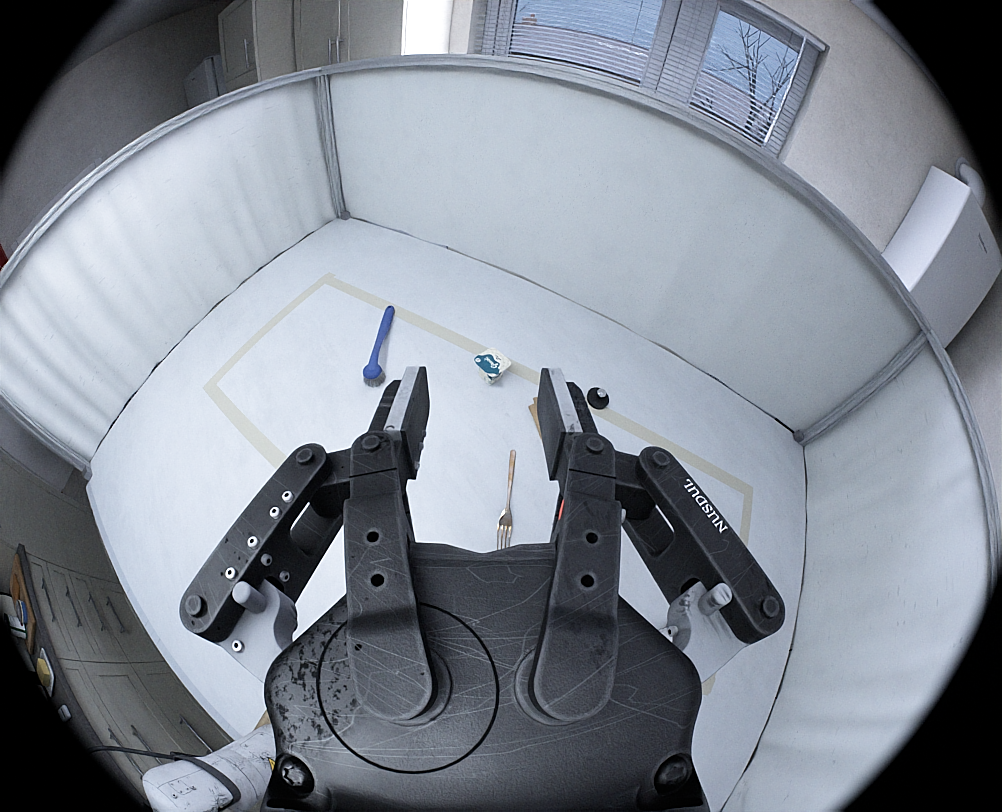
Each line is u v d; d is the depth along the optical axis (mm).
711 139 396
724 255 559
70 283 234
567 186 639
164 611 300
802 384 621
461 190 778
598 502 62
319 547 73
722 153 403
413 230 965
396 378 668
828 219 339
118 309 407
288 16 594
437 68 515
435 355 713
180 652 267
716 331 694
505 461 595
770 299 549
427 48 812
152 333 543
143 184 330
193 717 403
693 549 58
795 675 301
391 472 73
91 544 576
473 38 846
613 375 743
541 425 118
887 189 348
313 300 774
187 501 440
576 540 54
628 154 514
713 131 364
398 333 737
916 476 229
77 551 438
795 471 646
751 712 296
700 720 313
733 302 614
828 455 574
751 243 497
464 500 545
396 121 674
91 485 356
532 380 705
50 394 231
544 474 589
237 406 576
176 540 390
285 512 60
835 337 478
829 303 444
